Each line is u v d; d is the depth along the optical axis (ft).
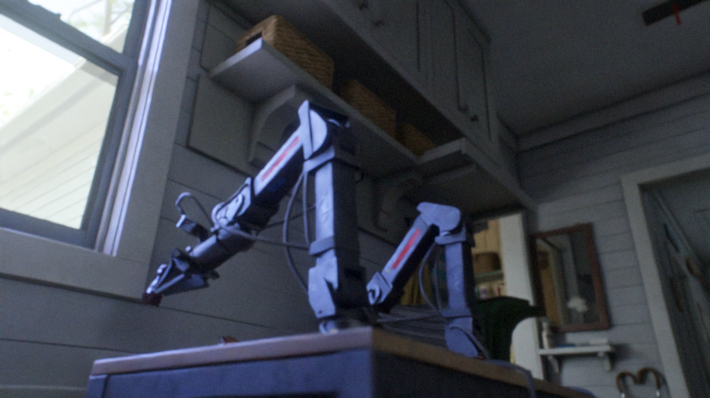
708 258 22.793
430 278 8.001
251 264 5.326
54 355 3.716
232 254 3.287
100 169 4.550
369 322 2.253
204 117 5.224
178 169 4.899
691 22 9.978
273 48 5.116
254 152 5.527
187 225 3.360
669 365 9.945
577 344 11.117
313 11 5.958
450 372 1.623
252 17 6.068
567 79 11.502
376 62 6.739
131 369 1.801
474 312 3.454
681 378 9.773
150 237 4.433
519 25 10.005
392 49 6.775
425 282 7.435
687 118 11.285
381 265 7.262
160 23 5.201
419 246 3.870
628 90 11.866
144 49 5.117
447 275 3.628
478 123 8.846
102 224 4.359
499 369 1.971
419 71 7.332
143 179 4.515
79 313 3.907
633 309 10.678
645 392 10.094
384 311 3.993
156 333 4.341
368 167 7.176
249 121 5.724
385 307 3.966
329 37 6.335
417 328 5.358
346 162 2.638
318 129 2.683
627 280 10.926
